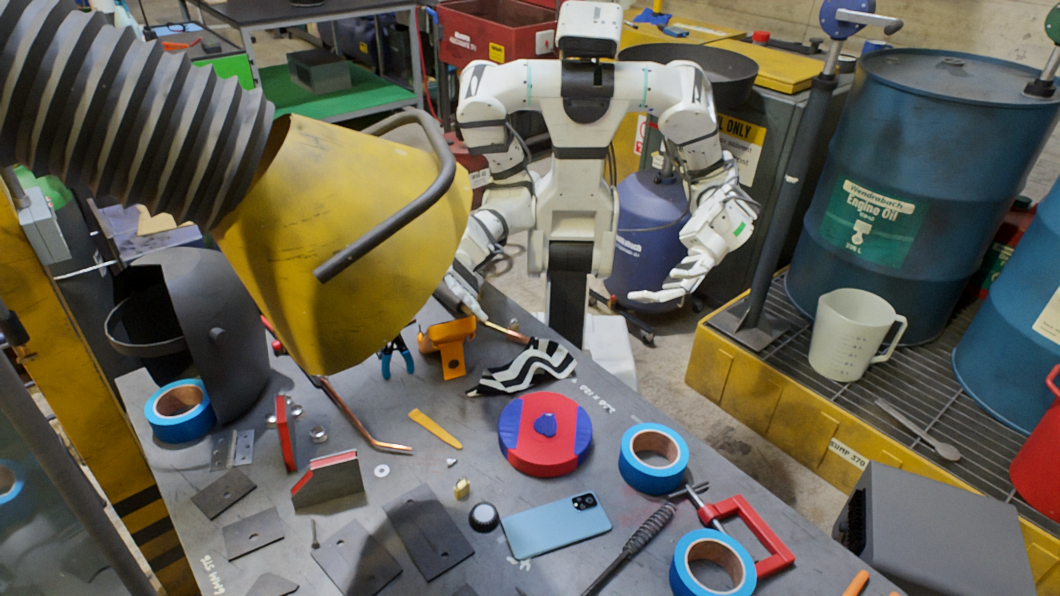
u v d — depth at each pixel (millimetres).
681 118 1297
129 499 1417
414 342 1290
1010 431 1860
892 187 1881
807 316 2289
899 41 2539
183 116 511
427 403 1149
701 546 882
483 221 1334
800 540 932
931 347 2176
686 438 1091
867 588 872
